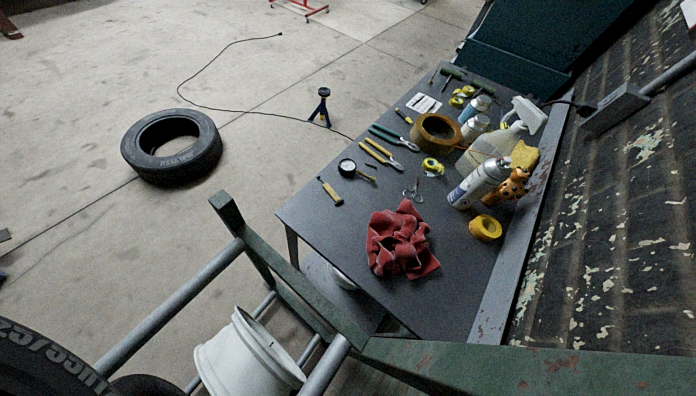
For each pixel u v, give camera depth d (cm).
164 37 277.8
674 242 29.4
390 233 57.8
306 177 178.6
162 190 162.9
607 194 44.0
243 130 201.5
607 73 78.4
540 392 12.2
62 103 203.1
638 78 59.9
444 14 386.5
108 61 242.5
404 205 59.2
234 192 166.4
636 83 59.2
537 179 67.5
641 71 61.5
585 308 33.6
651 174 38.4
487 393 15.0
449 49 316.8
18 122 187.4
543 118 51.5
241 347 82.8
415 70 279.3
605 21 87.7
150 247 140.6
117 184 162.8
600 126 57.3
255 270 137.8
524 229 56.4
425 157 76.8
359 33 323.2
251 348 80.9
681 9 58.9
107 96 212.5
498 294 49.0
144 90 221.1
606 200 43.3
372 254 54.0
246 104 221.0
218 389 74.1
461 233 62.2
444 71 105.6
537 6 96.1
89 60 241.0
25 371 29.9
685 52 50.6
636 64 65.5
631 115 53.3
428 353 24.3
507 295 46.3
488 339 43.1
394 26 344.9
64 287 125.5
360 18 351.7
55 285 125.7
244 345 83.1
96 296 124.3
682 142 37.2
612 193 43.1
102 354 111.2
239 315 88.9
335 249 57.1
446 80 104.4
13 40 250.7
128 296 125.4
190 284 48.6
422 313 50.6
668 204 32.8
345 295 113.8
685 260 27.4
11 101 199.8
